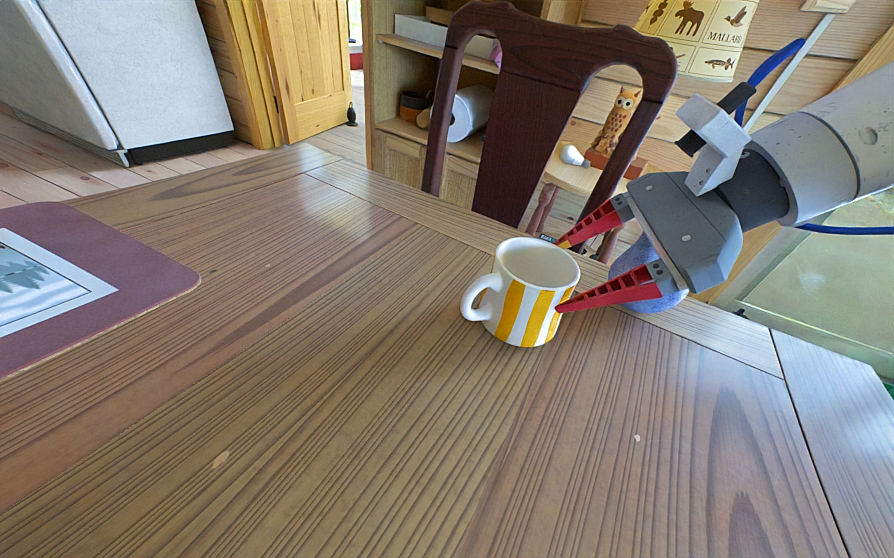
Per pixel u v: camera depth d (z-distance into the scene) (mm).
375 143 1330
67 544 208
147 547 209
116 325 310
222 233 430
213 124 2152
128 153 2018
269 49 2113
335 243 451
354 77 4284
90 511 218
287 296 368
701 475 292
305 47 2359
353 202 538
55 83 1654
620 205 339
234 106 2257
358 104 3481
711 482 289
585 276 484
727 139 234
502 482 261
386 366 321
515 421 300
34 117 1982
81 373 278
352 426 274
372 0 1075
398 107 1389
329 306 366
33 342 286
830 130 231
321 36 2470
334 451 258
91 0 1595
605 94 1347
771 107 1183
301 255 422
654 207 302
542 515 249
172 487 230
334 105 2798
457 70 706
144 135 1890
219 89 2111
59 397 263
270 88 2234
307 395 288
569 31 581
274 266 399
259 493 233
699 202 278
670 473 288
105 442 245
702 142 245
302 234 454
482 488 255
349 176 602
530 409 311
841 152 229
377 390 301
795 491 297
